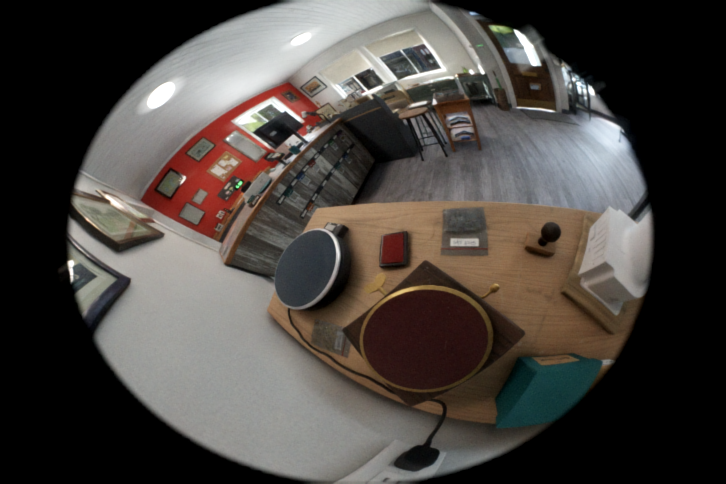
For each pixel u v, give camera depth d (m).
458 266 0.230
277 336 0.329
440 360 0.101
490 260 0.204
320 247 0.355
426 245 0.280
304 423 0.072
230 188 2.322
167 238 0.595
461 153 1.390
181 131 0.996
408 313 0.145
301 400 0.124
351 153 1.667
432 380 0.091
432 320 0.129
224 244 1.149
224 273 0.687
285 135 1.169
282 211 1.189
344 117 1.432
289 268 0.384
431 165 1.545
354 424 0.088
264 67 0.972
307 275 0.333
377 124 1.435
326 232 0.372
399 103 2.685
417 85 1.701
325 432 0.061
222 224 2.311
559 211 0.147
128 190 0.575
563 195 0.601
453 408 0.095
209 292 0.374
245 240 0.985
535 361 0.069
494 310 0.109
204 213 2.015
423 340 0.122
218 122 1.660
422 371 0.102
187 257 0.556
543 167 0.764
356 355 0.235
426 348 0.115
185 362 0.079
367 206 0.420
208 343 0.159
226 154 2.065
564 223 0.136
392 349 0.131
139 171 0.638
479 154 1.250
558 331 0.080
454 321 0.117
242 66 0.610
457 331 0.110
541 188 0.754
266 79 1.496
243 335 0.256
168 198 1.413
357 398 0.161
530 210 0.187
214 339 0.182
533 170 0.831
